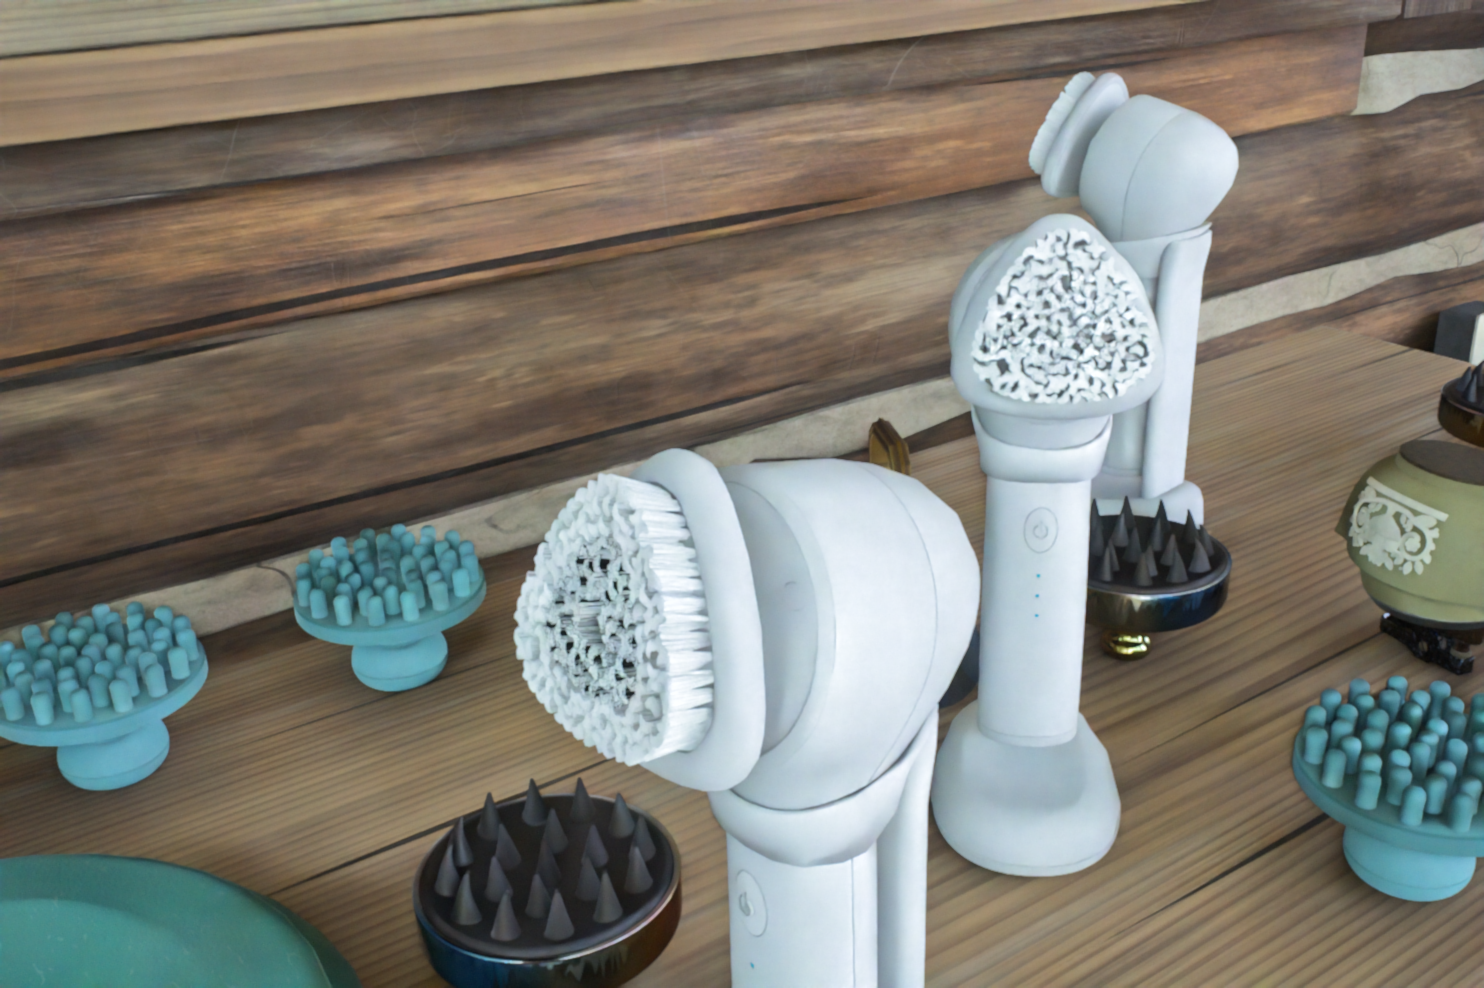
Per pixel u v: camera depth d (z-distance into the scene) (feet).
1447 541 1.911
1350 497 2.105
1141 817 1.762
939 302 3.370
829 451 3.430
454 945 1.355
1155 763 1.864
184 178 2.204
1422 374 3.161
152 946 1.459
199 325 2.453
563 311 2.847
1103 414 1.452
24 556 2.395
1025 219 3.487
